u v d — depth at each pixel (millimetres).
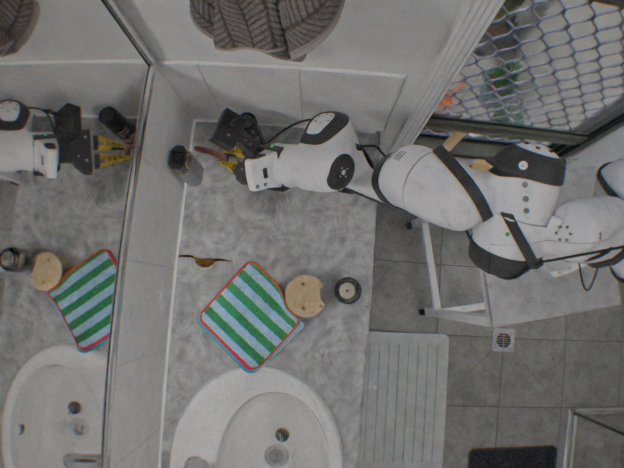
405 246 1867
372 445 1746
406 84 881
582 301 1089
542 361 1798
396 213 1887
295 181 837
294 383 1033
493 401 1776
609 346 1804
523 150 610
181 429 1018
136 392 871
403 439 1750
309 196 1111
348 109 1010
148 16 695
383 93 913
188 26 723
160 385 1021
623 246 570
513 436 1754
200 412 1023
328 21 507
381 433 1753
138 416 885
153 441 980
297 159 821
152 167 887
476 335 1815
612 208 627
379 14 657
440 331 1818
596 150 1269
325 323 1068
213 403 1027
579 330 1815
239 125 817
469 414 1770
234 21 557
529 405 1772
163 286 1010
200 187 1115
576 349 1803
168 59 842
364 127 1113
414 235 1874
